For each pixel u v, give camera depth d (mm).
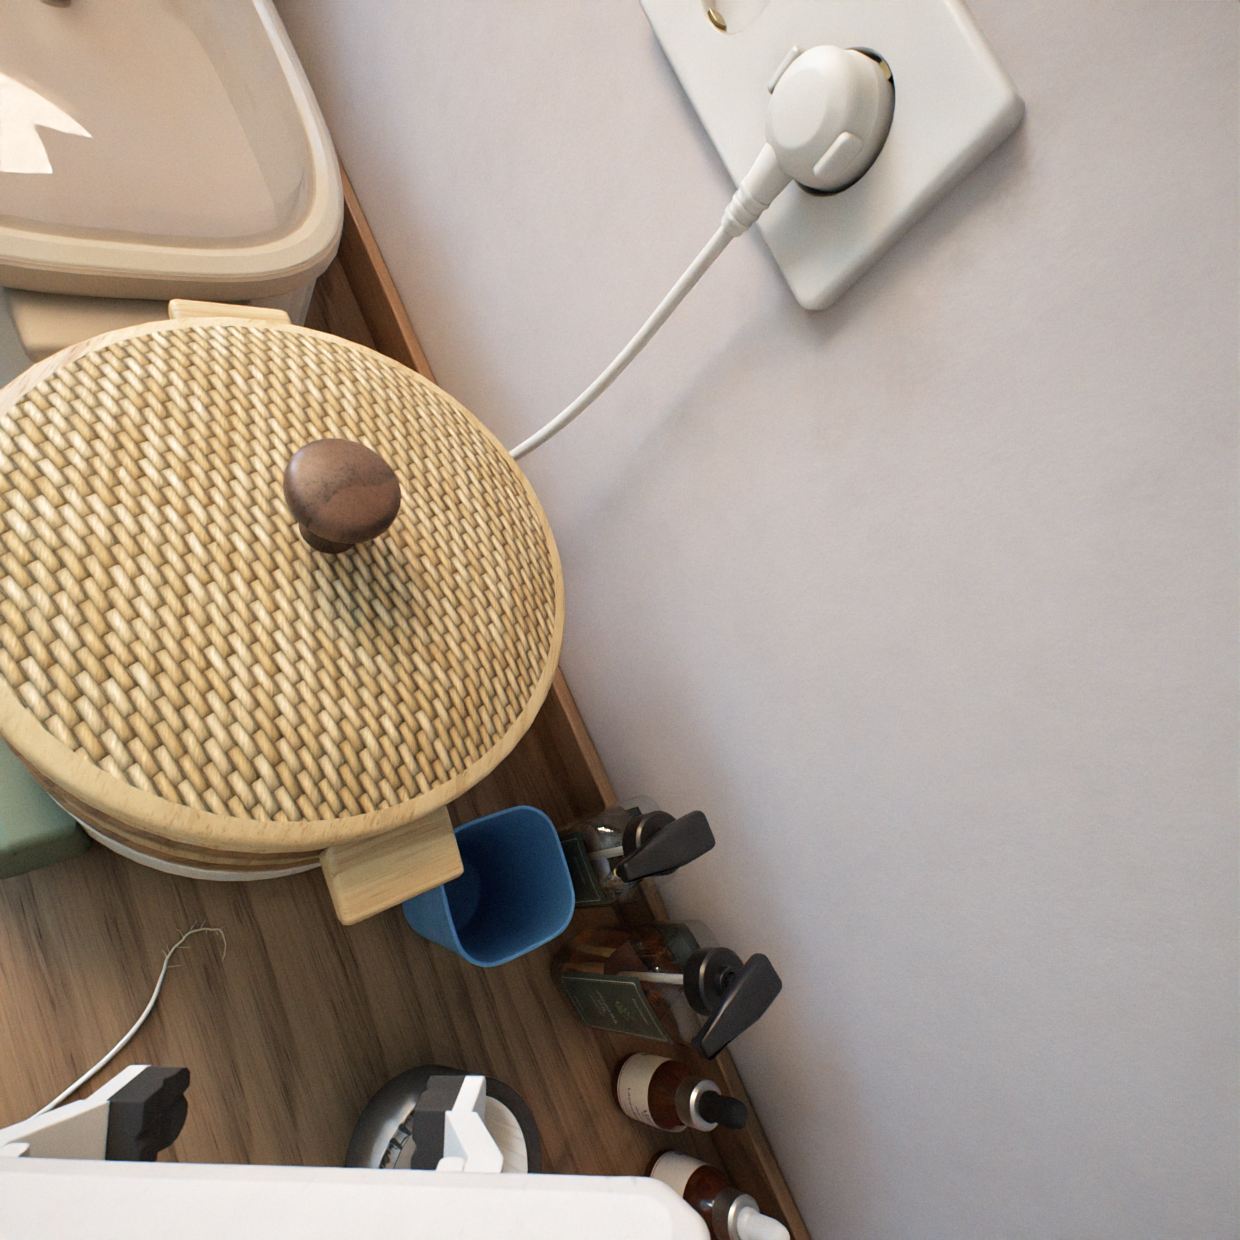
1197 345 174
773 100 210
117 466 195
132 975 301
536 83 327
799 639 291
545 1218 119
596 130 306
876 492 249
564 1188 126
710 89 247
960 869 260
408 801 216
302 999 332
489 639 243
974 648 236
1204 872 201
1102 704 210
